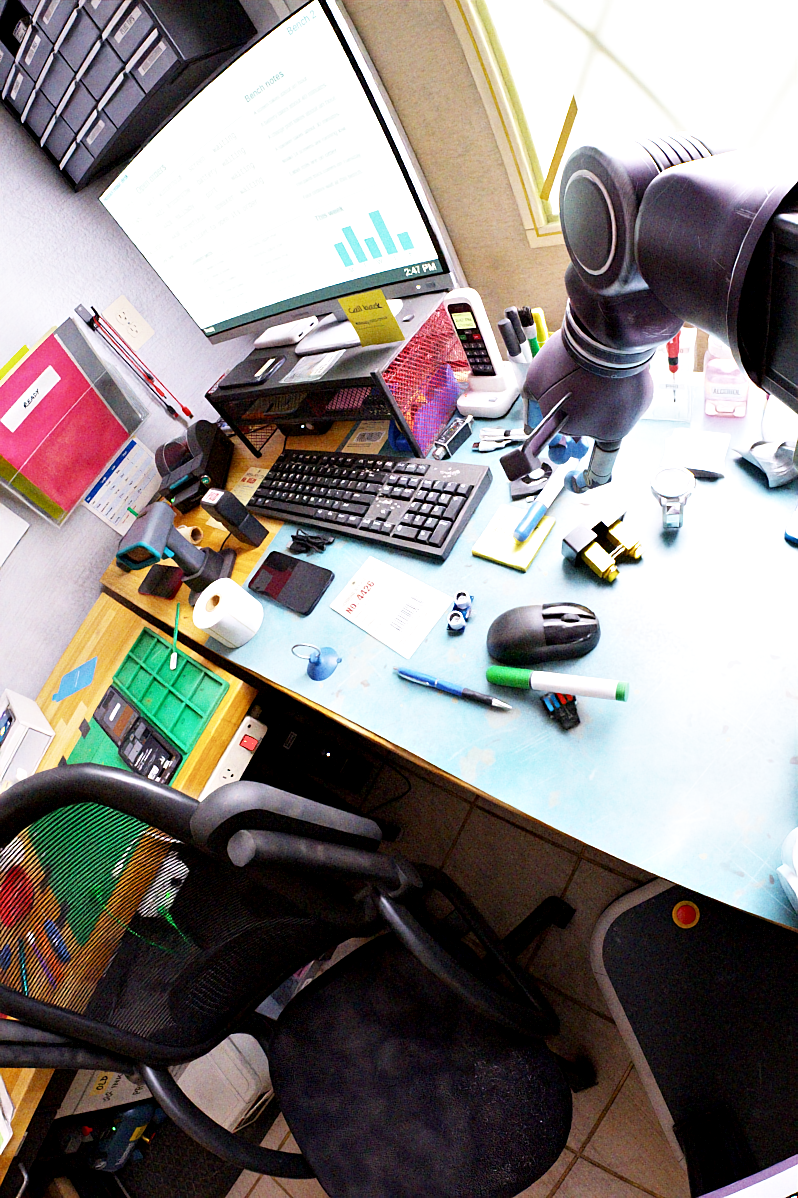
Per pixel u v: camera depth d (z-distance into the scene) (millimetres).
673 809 334
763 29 266
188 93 575
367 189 400
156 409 1030
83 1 334
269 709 1263
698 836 314
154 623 1169
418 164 624
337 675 550
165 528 646
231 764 654
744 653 367
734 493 443
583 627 423
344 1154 489
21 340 750
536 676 419
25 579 887
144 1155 934
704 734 352
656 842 324
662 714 376
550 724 416
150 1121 1001
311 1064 584
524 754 413
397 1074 538
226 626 614
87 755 713
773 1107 450
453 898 714
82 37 432
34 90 490
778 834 290
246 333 699
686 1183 548
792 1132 414
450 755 441
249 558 754
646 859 319
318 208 442
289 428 876
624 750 376
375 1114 513
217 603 646
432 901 1100
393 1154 470
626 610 438
